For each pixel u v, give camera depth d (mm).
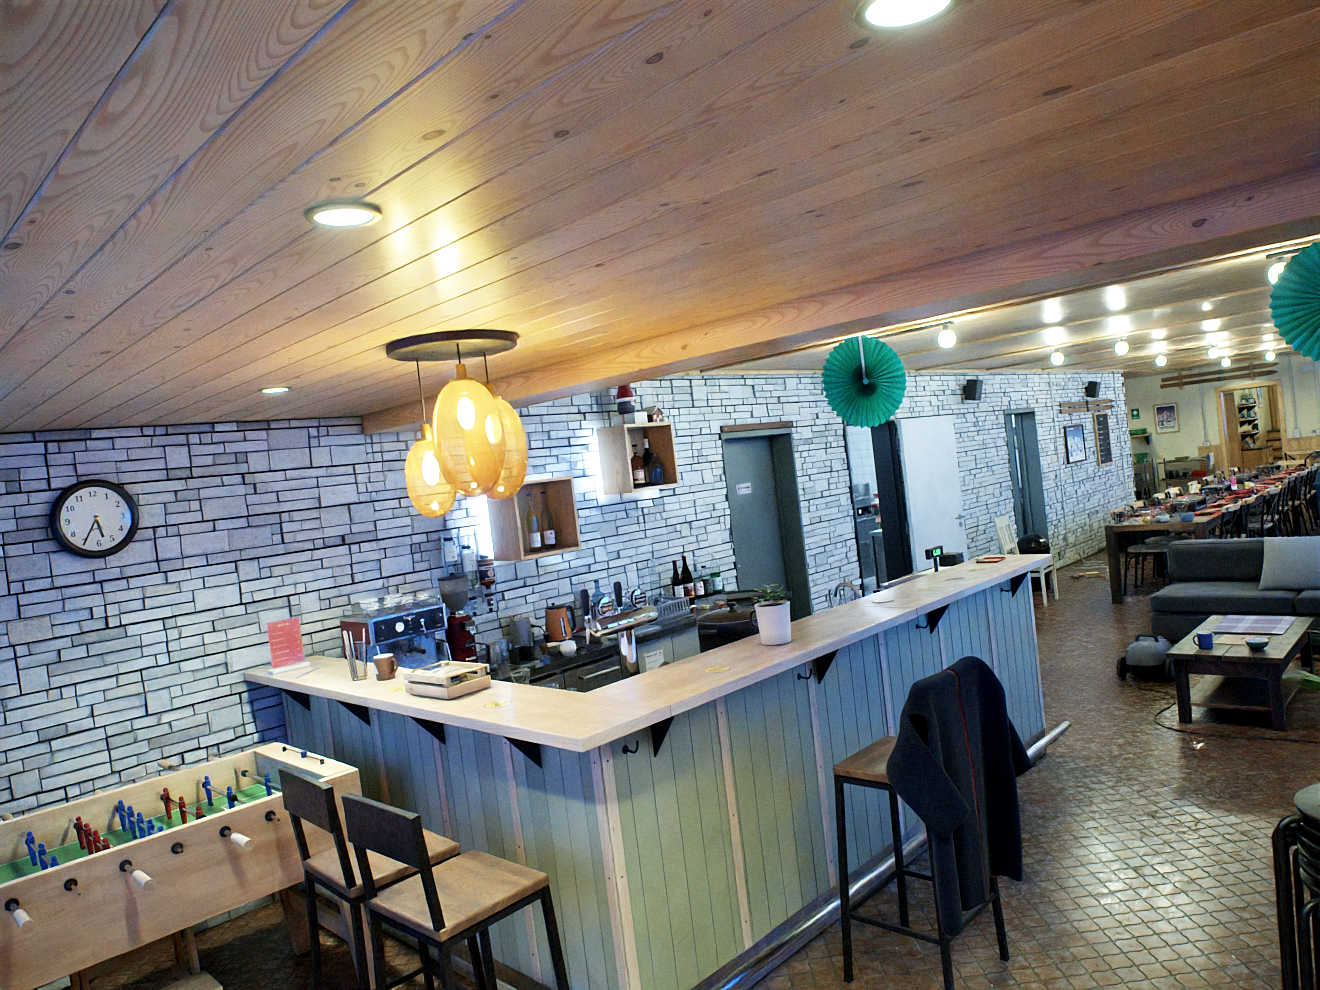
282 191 1302
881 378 4835
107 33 824
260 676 4062
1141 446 17049
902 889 3334
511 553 5086
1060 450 11554
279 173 1231
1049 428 11366
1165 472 16734
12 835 3070
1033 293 2530
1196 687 5448
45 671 3643
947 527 8887
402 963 3547
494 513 5161
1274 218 1896
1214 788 4249
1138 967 2938
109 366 2477
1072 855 3781
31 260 1460
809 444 7643
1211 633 5160
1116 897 3397
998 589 4702
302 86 985
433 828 3442
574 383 3530
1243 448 17609
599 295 2347
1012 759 3025
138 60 880
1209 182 1877
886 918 3465
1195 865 3551
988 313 5136
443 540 4959
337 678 3778
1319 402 14997
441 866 2602
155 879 2761
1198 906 3252
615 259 1972
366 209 1411
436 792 3397
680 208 1645
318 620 4493
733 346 2963
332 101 1032
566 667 4860
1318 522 12477
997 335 6611
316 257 1667
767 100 1185
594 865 2772
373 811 2308
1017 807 3019
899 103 1248
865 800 3692
